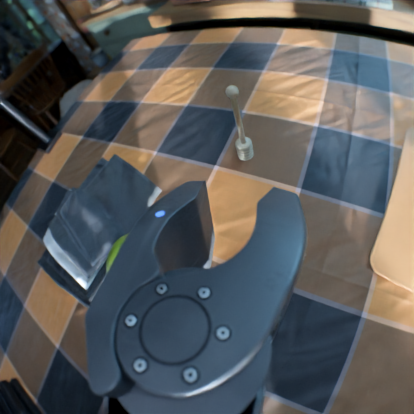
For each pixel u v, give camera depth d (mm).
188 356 58
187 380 52
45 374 226
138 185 309
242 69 365
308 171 252
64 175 379
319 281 200
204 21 575
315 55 338
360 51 317
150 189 297
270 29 410
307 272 207
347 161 243
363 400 141
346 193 228
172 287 77
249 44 399
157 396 58
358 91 281
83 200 307
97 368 55
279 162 267
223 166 286
